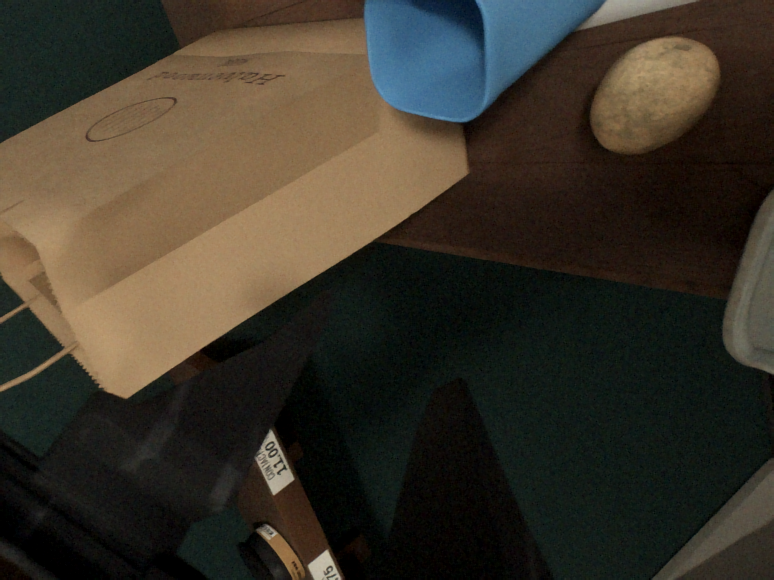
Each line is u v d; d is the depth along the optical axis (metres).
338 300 0.797
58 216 0.324
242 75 0.420
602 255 0.375
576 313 0.979
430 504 0.148
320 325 0.152
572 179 0.366
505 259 0.440
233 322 0.373
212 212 0.363
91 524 0.120
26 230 0.325
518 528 0.131
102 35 0.633
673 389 1.111
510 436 0.963
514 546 0.126
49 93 0.622
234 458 0.108
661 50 0.269
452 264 0.863
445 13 0.318
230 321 0.372
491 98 0.269
